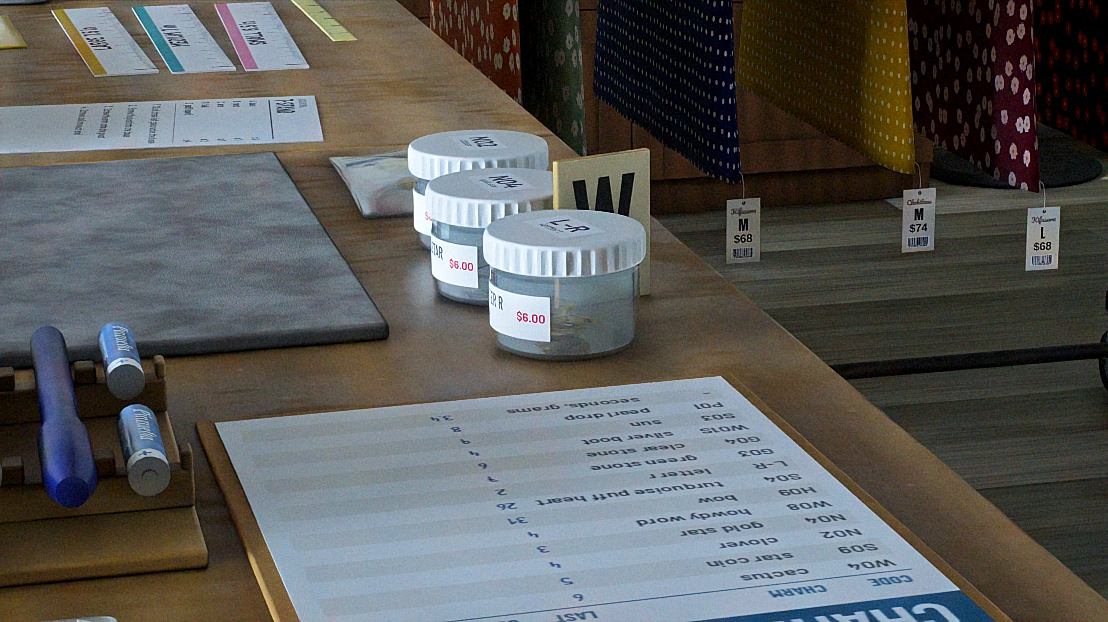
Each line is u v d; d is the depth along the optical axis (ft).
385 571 1.952
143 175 3.286
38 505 2.051
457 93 3.913
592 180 2.688
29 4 4.848
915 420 11.664
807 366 2.498
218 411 2.382
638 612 1.866
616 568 1.952
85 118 3.751
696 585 1.916
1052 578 1.951
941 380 12.255
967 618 1.848
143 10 4.737
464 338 2.608
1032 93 9.631
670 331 2.624
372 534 2.030
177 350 2.552
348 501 2.105
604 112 15.184
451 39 10.236
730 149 9.431
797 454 2.207
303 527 2.047
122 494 2.065
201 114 3.770
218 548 2.035
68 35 4.470
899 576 1.929
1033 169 9.663
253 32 4.477
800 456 2.201
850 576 1.930
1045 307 13.489
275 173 3.287
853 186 15.902
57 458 1.977
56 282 2.769
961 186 16.283
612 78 10.856
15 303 2.688
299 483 2.150
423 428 2.289
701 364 2.509
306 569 1.958
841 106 10.106
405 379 2.473
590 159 2.681
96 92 3.958
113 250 2.904
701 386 2.401
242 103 3.849
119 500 2.066
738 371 2.485
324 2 4.826
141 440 2.043
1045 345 12.805
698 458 2.200
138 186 3.224
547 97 9.549
